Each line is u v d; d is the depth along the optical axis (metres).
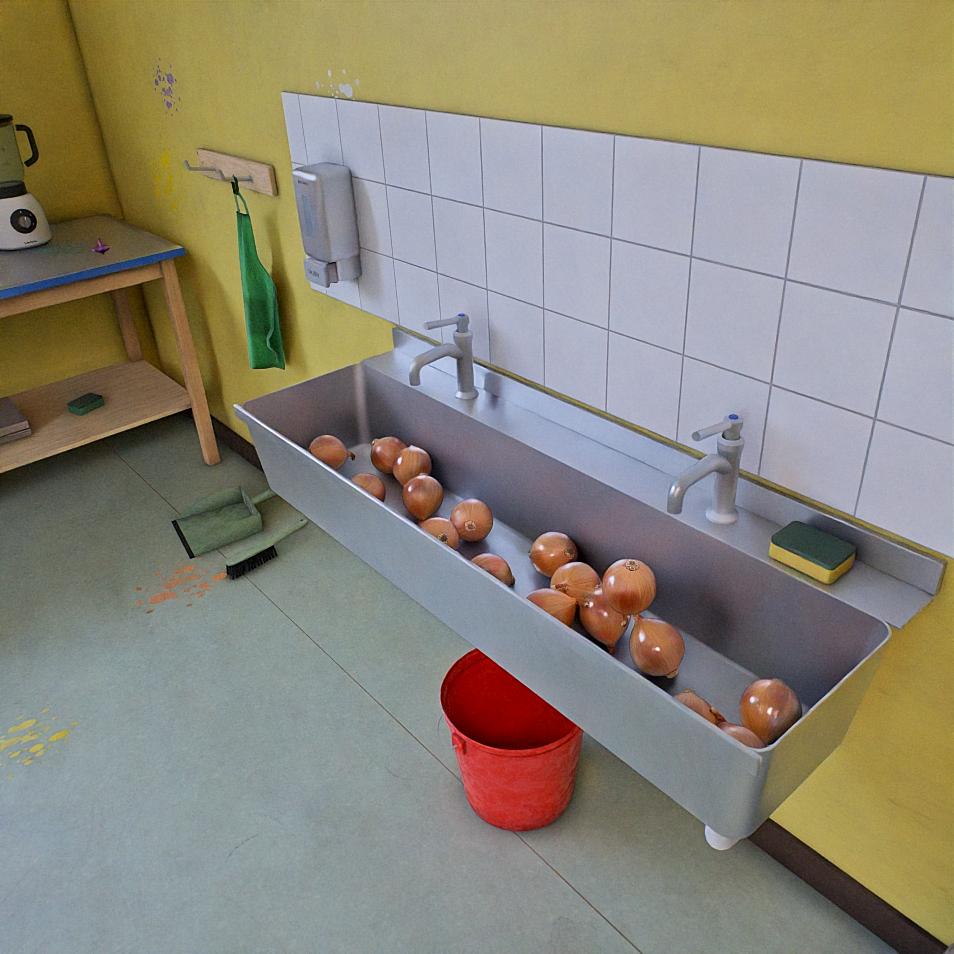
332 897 1.524
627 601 1.226
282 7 1.773
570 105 1.284
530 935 1.447
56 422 2.740
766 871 1.527
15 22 2.599
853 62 0.953
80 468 2.924
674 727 0.993
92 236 2.693
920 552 1.103
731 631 1.261
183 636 2.150
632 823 1.625
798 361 1.138
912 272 0.981
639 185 1.232
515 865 1.561
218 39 2.027
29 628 2.205
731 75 1.070
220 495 2.641
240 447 2.912
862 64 0.947
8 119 2.457
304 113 1.844
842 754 1.342
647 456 1.414
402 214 1.704
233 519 2.598
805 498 1.218
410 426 1.772
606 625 1.290
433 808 1.675
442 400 1.670
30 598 2.313
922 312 0.989
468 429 1.621
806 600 1.146
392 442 1.761
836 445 1.140
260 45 1.893
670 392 1.332
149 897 1.541
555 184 1.357
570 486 1.445
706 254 1.187
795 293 1.105
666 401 1.345
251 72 1.966
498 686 1.737
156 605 2.262
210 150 2.263
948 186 0.919
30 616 2.247
